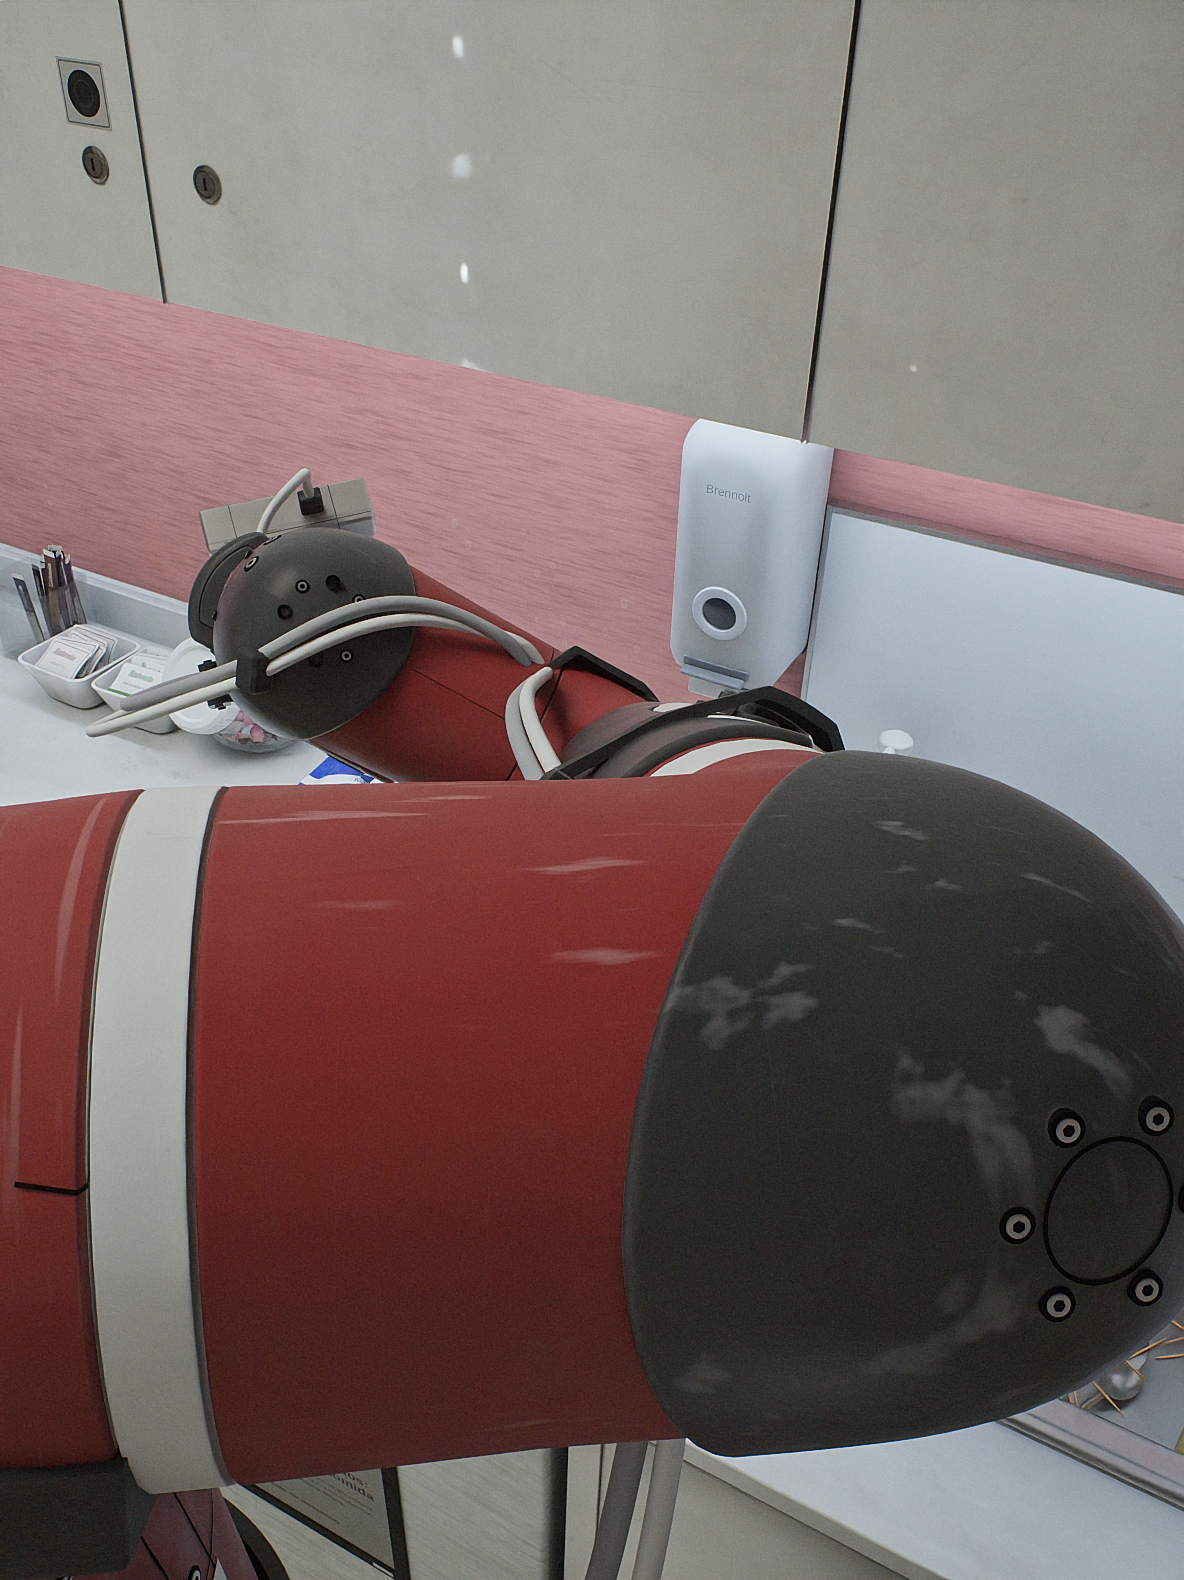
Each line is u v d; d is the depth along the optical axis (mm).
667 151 777
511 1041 174
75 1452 173
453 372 1318
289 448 1468
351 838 192
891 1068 174
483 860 190
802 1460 896
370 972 176
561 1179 172
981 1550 853
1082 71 661
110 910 178
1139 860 1212
